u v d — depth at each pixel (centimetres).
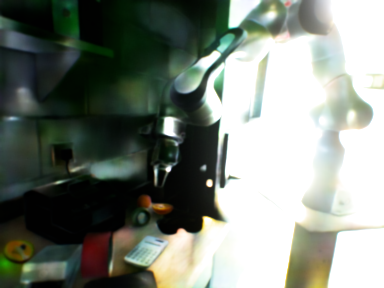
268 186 165.7
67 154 84.9
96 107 98.5
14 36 52.5
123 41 107.1
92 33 66.4
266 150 144.0
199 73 56.4
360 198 362.3
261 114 121.2
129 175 124.2
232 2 74.3
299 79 547.0
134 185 129.2
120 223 70.9
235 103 89.5
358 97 71.8
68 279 48.1
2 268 52.7
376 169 515.9
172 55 145.7
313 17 62.5
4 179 71.0
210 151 84.4
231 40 59.4
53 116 82.2
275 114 149.7
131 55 113.0
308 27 64.7
